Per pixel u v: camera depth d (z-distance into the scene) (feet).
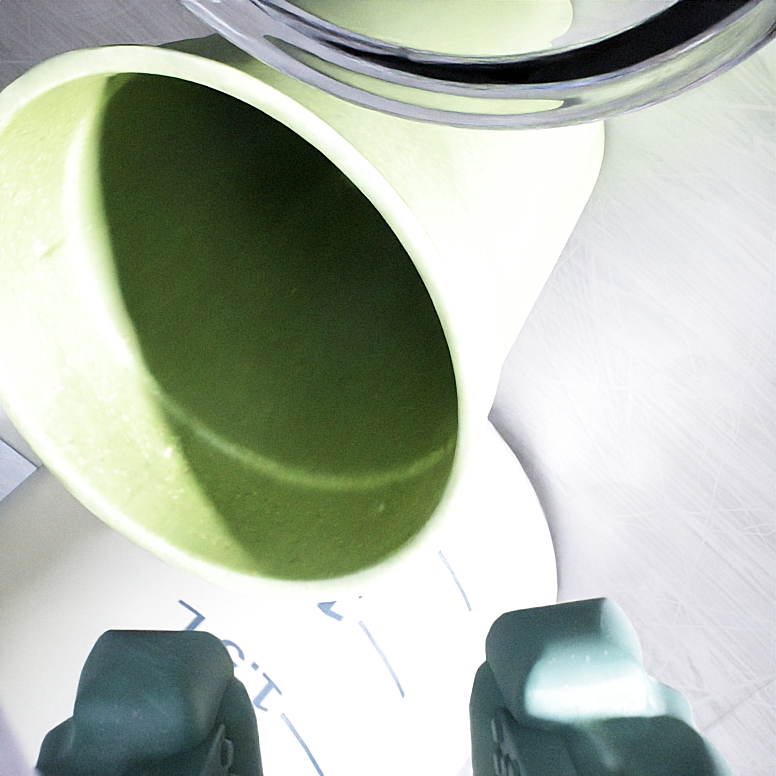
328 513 1.329
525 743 0.657
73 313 1.362
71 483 1.343
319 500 1.344
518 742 0.658
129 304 1.390
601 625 0.677
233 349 1.429
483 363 1.171
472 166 1.207
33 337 1.338
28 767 0.272
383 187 1.084
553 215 1.311
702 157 1.401
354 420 1.394
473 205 1.191
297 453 1.378
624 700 0.666
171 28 1.578
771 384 1.472
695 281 1.458
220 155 1.444
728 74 1.357
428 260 1.094
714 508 1.559
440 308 1.108
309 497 1.349
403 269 1.514
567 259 1.505
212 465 1.375
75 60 1.145
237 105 1.438
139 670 0.674
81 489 1.342
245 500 1.356
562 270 1.513
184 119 1.391
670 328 1.491
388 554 1.237
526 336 1.563
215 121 1.425
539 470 1.628
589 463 1.598
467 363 1.119
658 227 1.450
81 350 1.365
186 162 1.416
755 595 1.584
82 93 1.240
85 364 1.366
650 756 0.651
